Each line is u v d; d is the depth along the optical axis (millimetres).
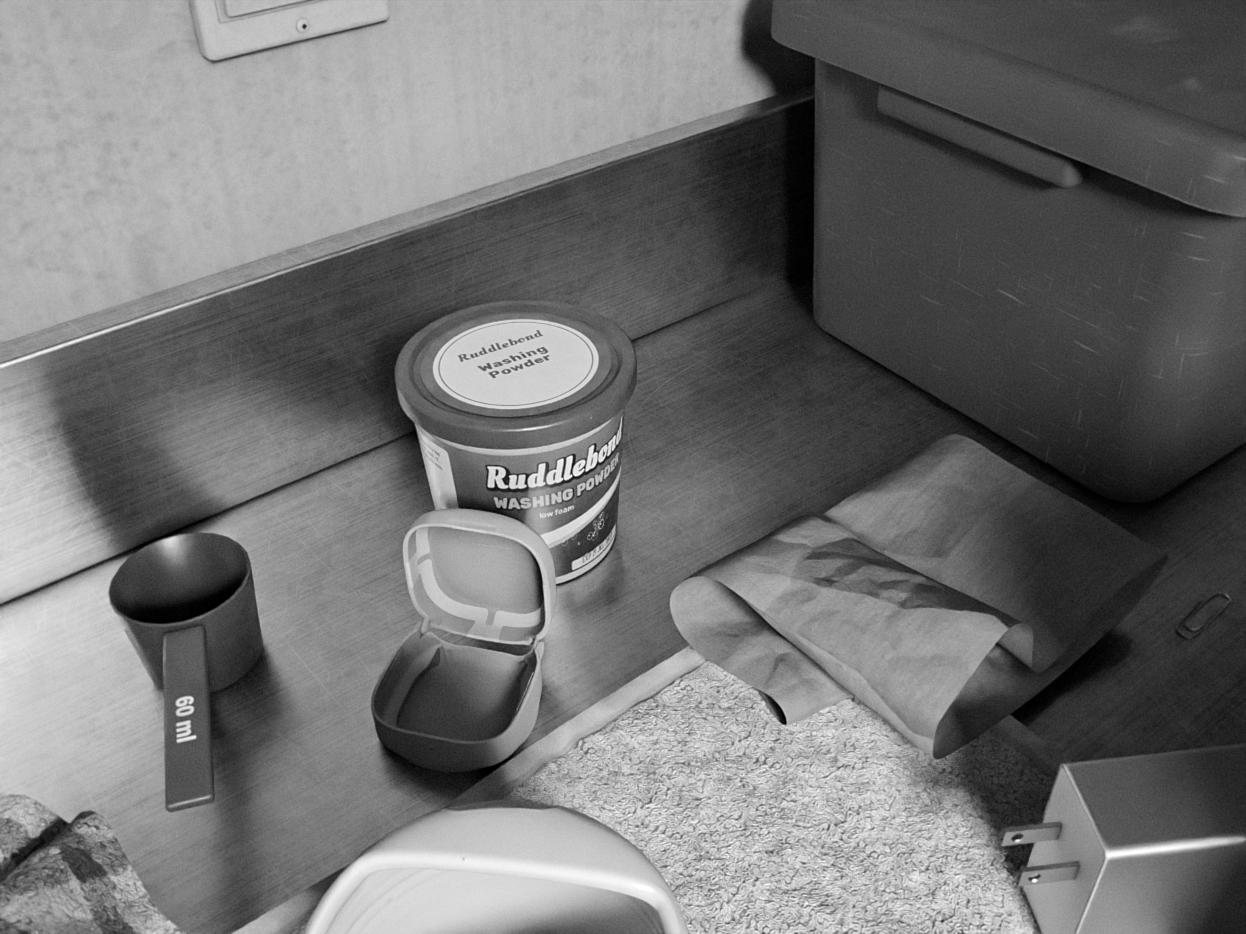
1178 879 314
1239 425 521
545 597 418
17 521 459
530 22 518
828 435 553
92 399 453
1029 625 439
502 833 234
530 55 526
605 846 233
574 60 542
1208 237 423
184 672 392
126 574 431
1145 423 479
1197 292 437
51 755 413
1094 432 499
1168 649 444
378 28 477
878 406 570
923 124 490
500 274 545
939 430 554
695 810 387
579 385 439
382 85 490
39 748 416
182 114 446
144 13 421
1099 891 313
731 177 604
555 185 539
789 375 592
